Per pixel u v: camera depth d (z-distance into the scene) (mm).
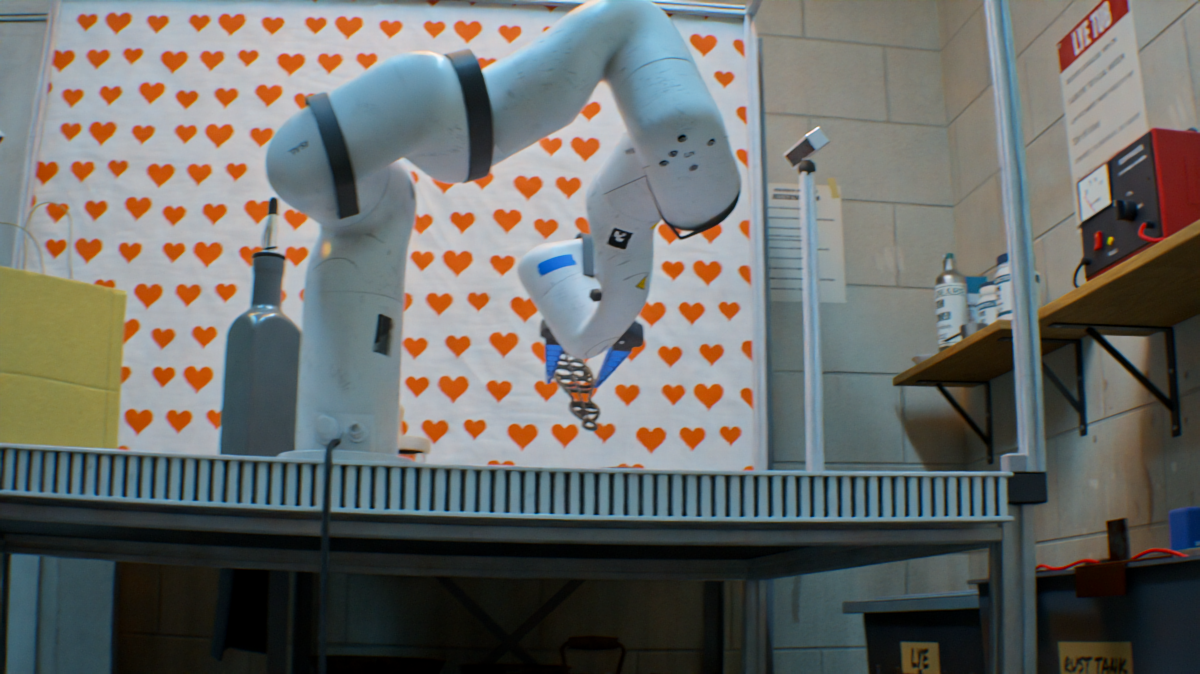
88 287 1737
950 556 2834
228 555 2108
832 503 1111
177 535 1843
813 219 1894
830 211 2985
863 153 3030
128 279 2229
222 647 2254
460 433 2237
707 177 1217
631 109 1177
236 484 1059
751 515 1101
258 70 2344
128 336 2207
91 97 2297
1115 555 1222
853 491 1119
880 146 3040
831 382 2893
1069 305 1889
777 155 3002
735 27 2472
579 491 1093
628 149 1318
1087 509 2292
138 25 2339
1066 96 2429
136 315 2217
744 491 1107
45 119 2277
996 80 1272
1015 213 1227
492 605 2695
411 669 2390
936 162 3049
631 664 2700
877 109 3061
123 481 1050
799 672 2737
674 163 1181
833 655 2754
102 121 2289
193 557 2100
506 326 2288
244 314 1308
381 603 2668
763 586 2190
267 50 2355
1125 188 1742
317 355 1157
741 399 2306
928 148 3055
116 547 2081
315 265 1188
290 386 1307
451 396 2249
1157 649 1127
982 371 2667
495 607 2695
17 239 2202
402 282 1206
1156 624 1130
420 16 2404
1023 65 2636
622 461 2257
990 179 2808
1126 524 1204
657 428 2277
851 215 2990
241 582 2391
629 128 1186
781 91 3041
